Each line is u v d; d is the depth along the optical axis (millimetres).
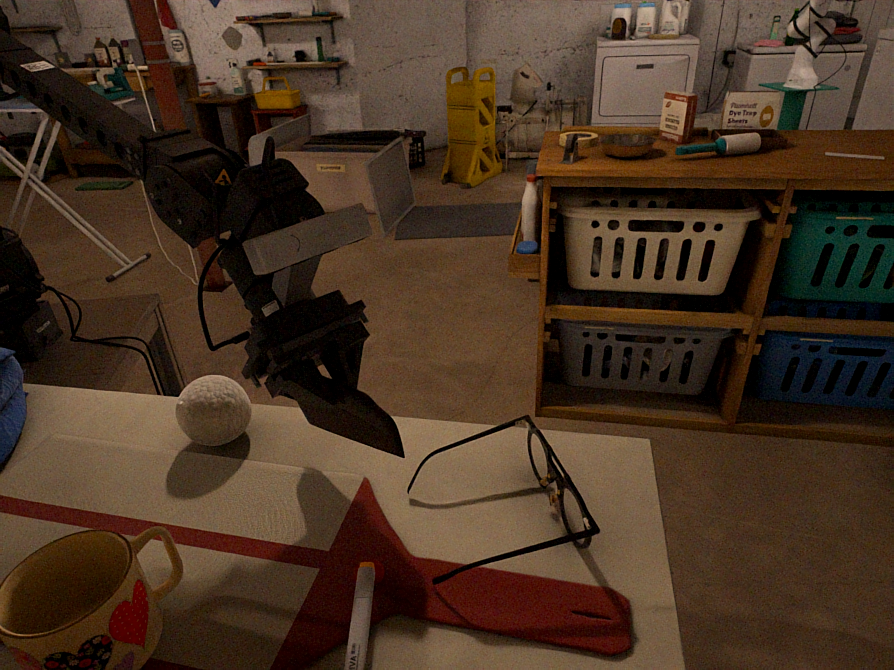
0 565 487
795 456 1773
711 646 1277
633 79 4237
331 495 539
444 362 2308
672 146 1693
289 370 493
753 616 1333
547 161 1605
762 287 1620
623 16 4251
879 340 1655
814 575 1418
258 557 483
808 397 1841
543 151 1706
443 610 433
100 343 993
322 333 497
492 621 424
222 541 499
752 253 1719
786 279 1682
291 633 423
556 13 5035
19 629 385
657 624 420
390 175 3803
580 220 1676
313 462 583
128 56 4919
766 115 1733
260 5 4625
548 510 516
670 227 1767
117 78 2846
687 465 1759
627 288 1777
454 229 3576
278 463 583
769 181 1484
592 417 1947
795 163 1484
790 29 3653
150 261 3360
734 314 1690
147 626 400
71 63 5064
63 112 573
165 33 4881
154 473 574
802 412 1951
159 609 424
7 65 587
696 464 1761
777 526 1549
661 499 1647
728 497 1643
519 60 5258
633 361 1881
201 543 498
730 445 1827
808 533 1525
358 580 438
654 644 407
